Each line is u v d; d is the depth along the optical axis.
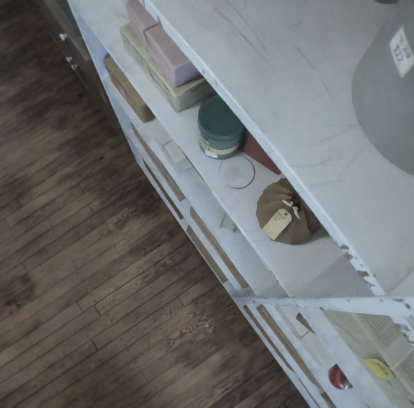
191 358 1.621
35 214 1.776
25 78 1.991
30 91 1.968
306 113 0.315
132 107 0.998
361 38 0.342
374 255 0.283
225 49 0.331
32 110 1.935
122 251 1.744
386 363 0.443
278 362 1.538
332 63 0.332
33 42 2.063
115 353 1.613
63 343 1.614
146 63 0.612
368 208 0.293
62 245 1.740
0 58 2.026
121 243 1.754
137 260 1.735
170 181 1.229
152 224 1.785
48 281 1.689
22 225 1.758
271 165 0.611
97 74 1.140
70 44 1.272
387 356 0.438
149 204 1.812
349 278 0.416
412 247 0.285
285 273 0.584
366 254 0.283
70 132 1.905
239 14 0.344
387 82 0.253
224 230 0.935
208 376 1.601
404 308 0.252
